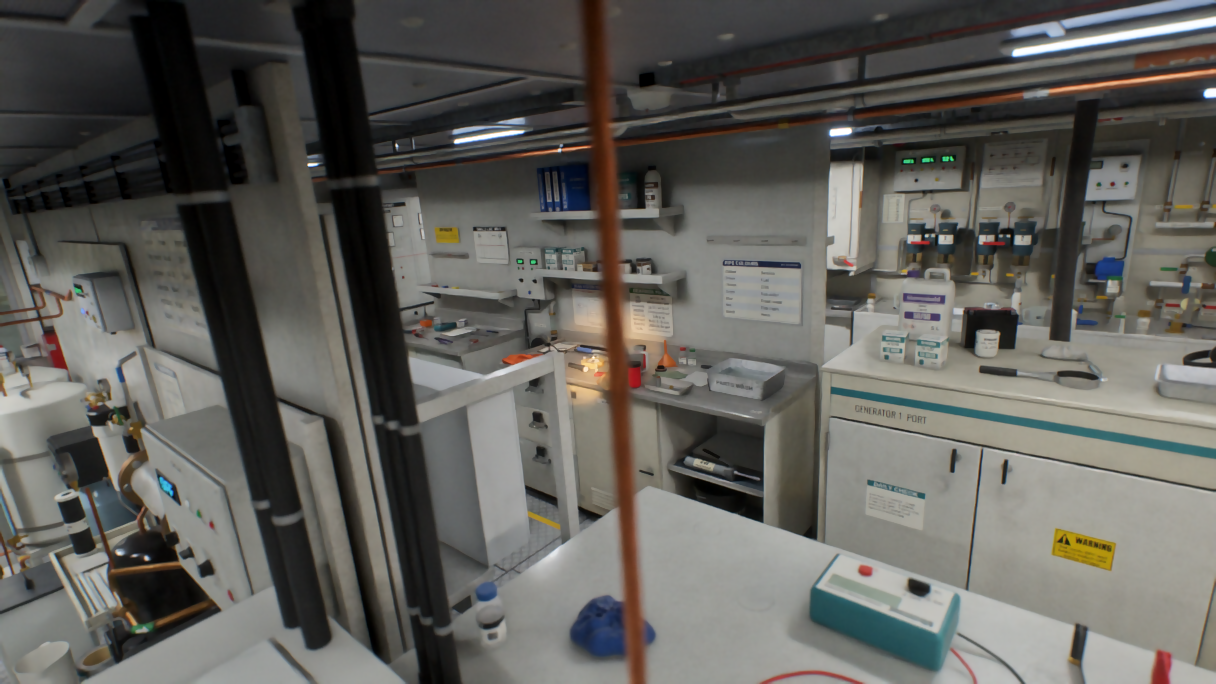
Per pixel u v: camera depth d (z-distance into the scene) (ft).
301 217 3.327
